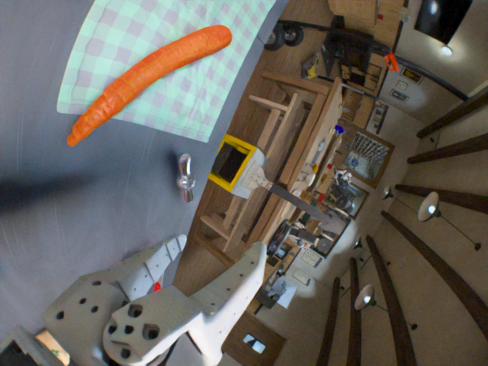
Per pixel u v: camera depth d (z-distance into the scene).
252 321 3.306
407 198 3.279
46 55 0.052
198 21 0.122
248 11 0.150
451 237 1.294
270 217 1.545
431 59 1.508
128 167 0.155
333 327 3.042
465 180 1.318
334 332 2.891
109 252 0.176
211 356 0.055
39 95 0.062
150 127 0.154
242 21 0.155
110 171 0.140
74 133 0.090
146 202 0.194
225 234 1.892
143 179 0.177
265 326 3.273
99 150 0.122
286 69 1.844
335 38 2.485
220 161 1.428
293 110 1.464
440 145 2.326
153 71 0.108
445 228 1.494
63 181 0.104
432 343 0.715
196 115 0.189
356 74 3.600
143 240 0.217
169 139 0.179
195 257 2.420
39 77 0.056
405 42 1.641
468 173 1.273
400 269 2.196
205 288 0.068
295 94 1.379
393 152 4.103
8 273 0.067
